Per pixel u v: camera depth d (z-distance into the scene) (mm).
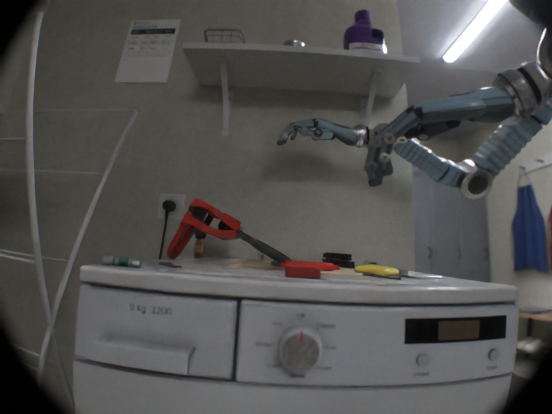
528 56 1708
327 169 895
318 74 851
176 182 880
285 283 333
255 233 850
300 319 321
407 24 1636
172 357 286
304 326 312
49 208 856
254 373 307
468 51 1793
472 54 1815
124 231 846
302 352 294
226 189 878
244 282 331
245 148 907
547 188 1957
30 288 800
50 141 905
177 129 917
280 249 842
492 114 299
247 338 315
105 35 998
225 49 757
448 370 308
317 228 856
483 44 1699
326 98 947
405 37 1750
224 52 770
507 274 2338
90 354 306
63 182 875
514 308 324
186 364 285
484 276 2534
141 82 952
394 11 1035
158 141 908
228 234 590
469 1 1382
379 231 857
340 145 913
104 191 871
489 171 703
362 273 475
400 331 319
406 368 309
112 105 934
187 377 311
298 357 293
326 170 895
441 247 2589
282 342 297
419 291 331
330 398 306
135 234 844
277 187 881
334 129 717
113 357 284
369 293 329
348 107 942
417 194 2693
